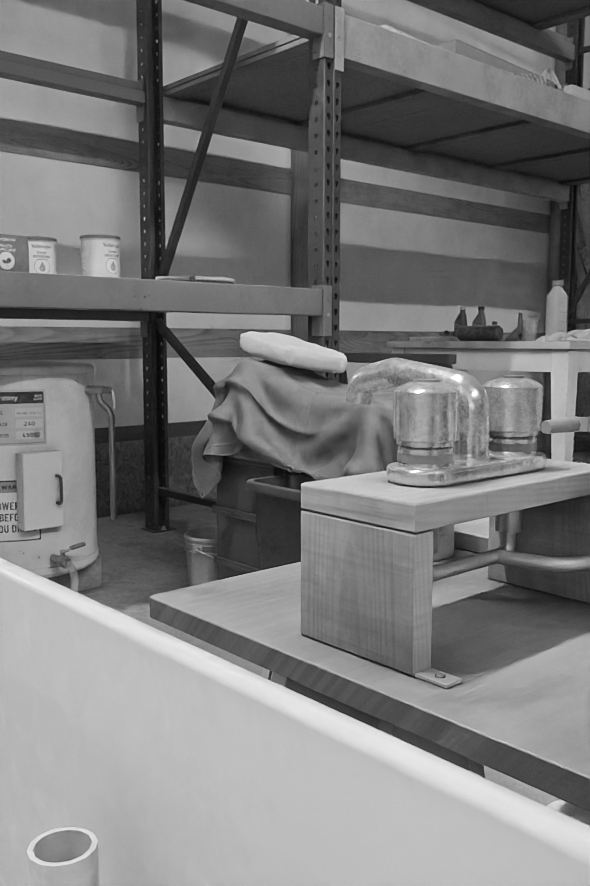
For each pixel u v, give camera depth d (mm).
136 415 4013
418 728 495
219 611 669
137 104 3470
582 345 3760
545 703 499
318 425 2236
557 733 461
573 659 568
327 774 246
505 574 745
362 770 235
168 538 3517
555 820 196
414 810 222
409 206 5132
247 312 2575
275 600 697
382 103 3614
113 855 346
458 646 592
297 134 3989
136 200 3920
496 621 646
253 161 4340
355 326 4919
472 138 4233
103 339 3863
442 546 822
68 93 3662
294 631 623
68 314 3308
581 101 3669
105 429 3909
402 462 596
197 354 4207
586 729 466
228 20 4170
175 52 3990
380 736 237
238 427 2372
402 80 2980
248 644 610
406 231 5136
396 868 228
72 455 2591
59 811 382
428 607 541
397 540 537
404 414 586
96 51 3730
